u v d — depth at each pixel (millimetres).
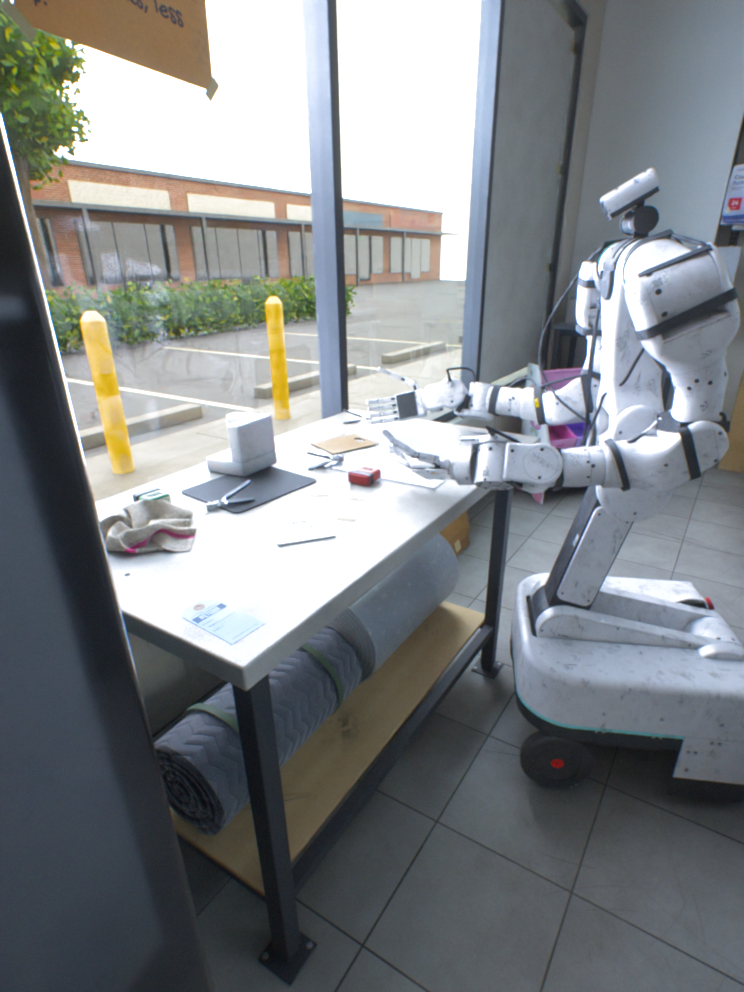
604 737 1356
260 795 897
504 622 2151
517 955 1118
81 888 386
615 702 1305
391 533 1035
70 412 309
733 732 1291
